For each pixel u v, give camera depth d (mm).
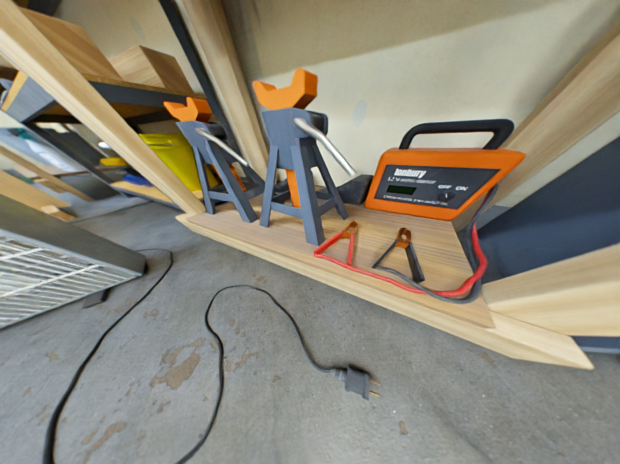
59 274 391
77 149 943
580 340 200
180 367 223
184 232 549
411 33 261
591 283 112
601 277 108
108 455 162
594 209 242
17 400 199
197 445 163
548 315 153
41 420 184
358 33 284
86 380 214
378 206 387
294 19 304
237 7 324
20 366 230
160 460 159
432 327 258
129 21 439
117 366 226
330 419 178
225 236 358
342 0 264
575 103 213
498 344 185
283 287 336
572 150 285
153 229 575
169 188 350
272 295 320
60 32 269
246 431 173
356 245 281
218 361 225
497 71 254
